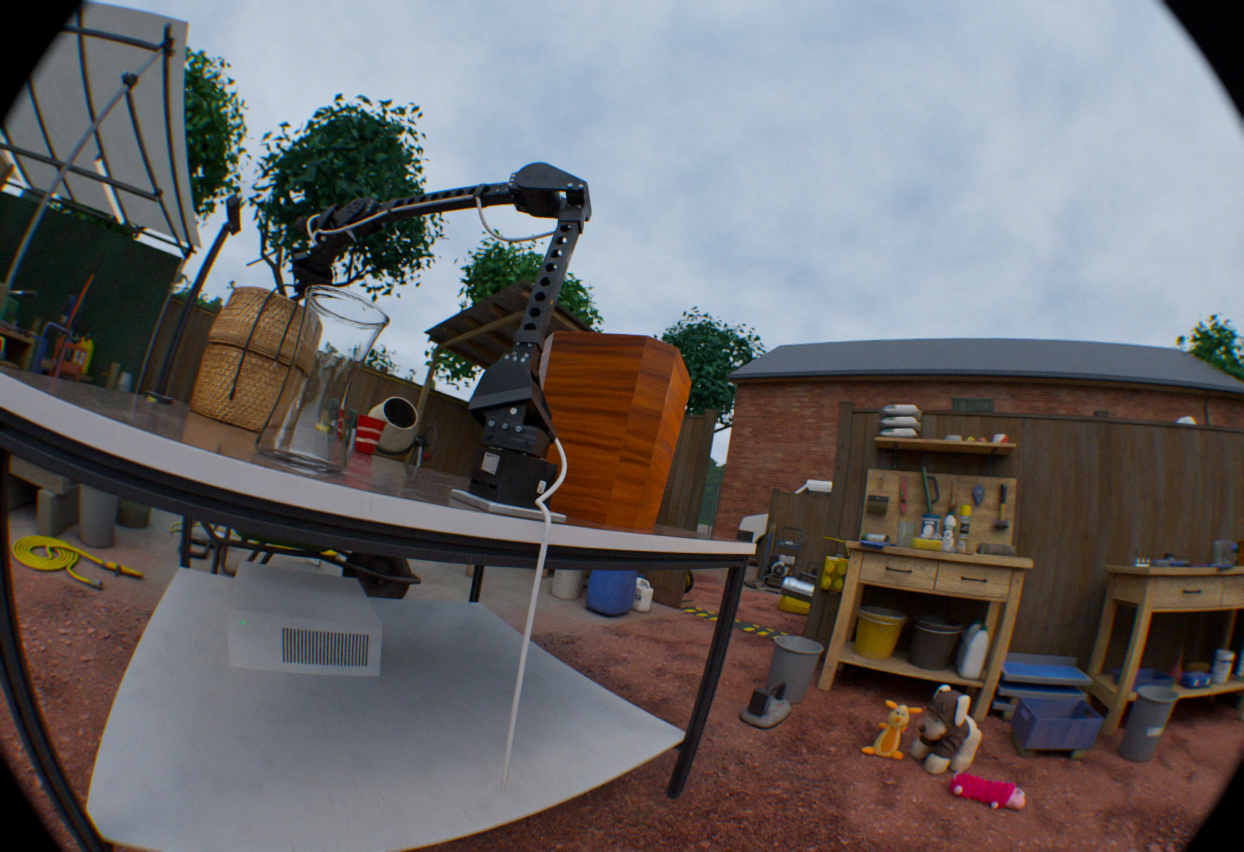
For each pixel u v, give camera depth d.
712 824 0.708
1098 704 0.733
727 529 10.577
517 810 0.497
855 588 1.769
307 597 0.798
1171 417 2.794
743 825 0.697
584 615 2.610
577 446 0.712
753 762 1.035
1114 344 5.556
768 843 0.614
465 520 0.400
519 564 0.464
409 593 2.090
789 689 1.547
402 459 4.698
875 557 1.747
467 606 1.618
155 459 0.166
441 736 0.664
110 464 0.132
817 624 2.302
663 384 0.721
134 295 1.768
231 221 0.494
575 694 1.051
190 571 0.765
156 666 0.333
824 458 9.275
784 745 1.150
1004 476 1.709
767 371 10.736
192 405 0.515
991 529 1.673
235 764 0.284
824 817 0.694
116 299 1.574
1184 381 2.360
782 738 1.207
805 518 5.785
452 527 0.388
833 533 2.418
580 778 0.642
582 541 0.527
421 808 0.423
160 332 2.175
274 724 0.442
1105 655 0.863
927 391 7.785
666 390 0.724
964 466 1.918
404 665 0.925
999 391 6.488
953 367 7.280
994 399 6.559
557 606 2.689
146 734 0.179
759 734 1.240
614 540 0.573
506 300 3.442
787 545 5.652
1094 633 0.983
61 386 0.104
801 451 9.737
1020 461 1.647
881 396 8.589
